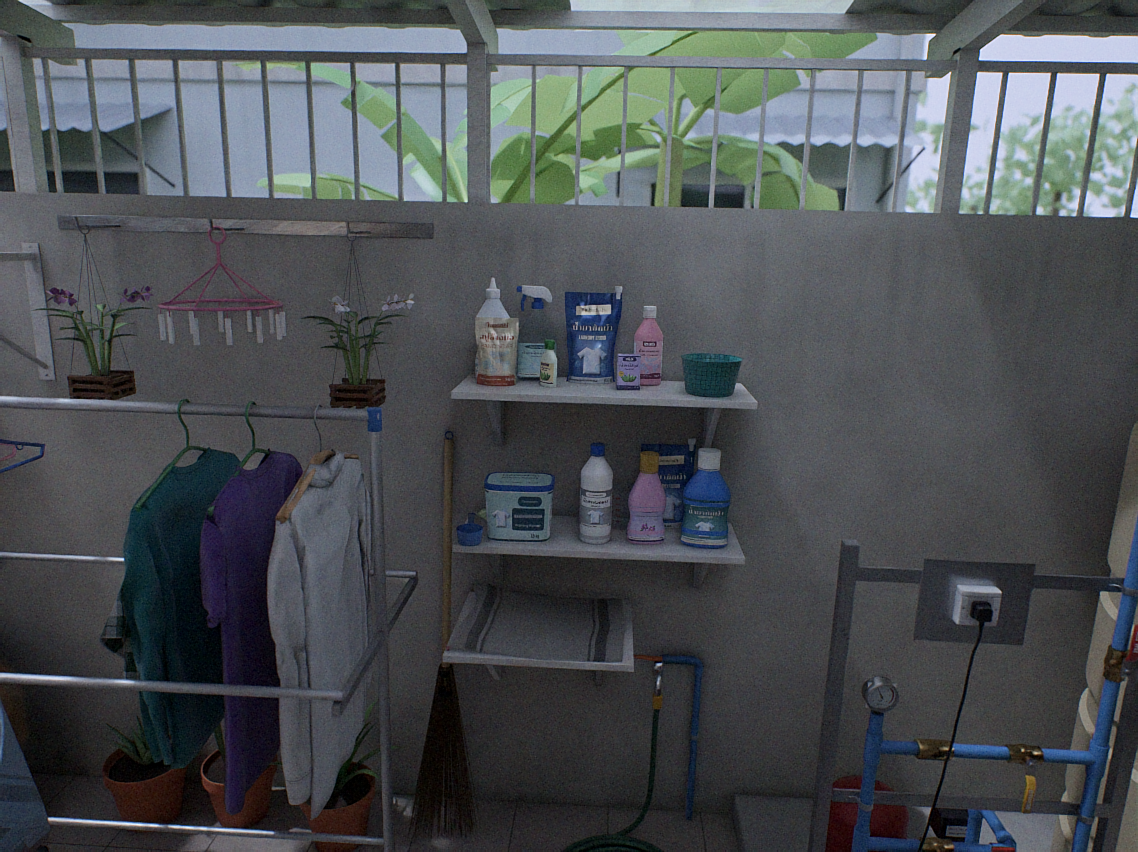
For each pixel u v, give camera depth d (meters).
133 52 2.185
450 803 2.407
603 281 2.210
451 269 2.225
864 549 2.346
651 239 2.177
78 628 2.551
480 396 2.027
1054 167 38.813
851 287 2.177
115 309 2.238
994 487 2.282
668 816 2.556
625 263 2.195
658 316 2.223
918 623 1.619
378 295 2.253
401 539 2.419
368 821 2.502
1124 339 2.169
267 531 1.731
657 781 2.563
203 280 2.271
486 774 2.592
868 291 2.177
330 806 2.324
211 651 1.823
